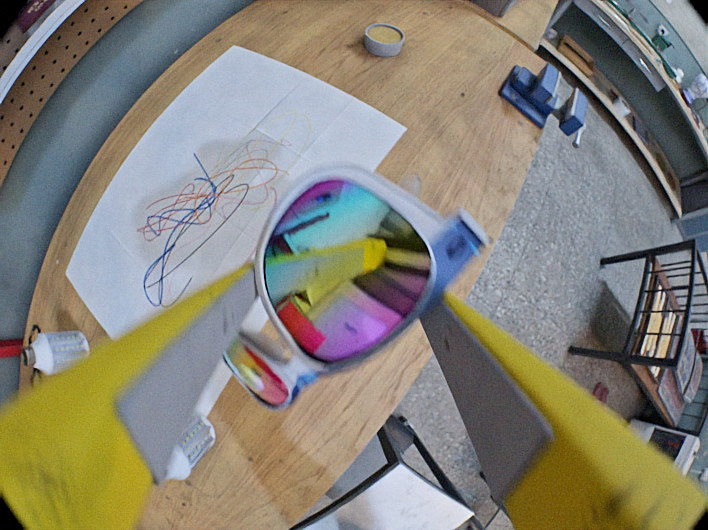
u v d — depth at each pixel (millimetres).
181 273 324
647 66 778
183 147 340
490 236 370
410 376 340
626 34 722
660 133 1372
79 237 308
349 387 331
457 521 467
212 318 56
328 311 79
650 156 1401
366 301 74
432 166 372
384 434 626
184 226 331
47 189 255
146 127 337
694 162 1159
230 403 314
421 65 393
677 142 1236
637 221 1459
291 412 321
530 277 1286
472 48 413
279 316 89
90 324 298
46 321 281
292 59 372
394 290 72
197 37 367
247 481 301
